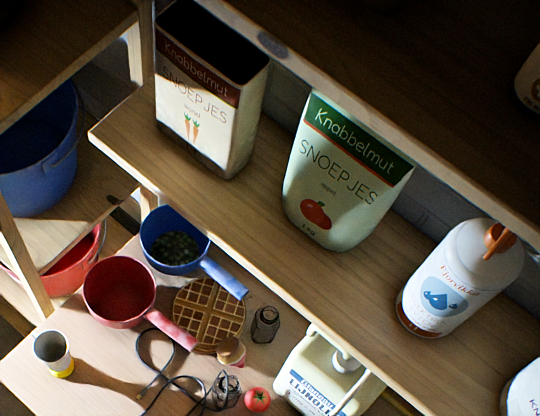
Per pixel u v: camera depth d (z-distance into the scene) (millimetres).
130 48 1072
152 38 1057
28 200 1287
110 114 1019
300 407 1305
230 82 791
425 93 551
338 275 941
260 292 1434
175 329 1292
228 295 1390
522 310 929
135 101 1027
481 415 881
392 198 803
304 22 572
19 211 1325
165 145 1003
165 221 1439
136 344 1388
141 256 1457
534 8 581
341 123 773
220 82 803
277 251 951
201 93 847
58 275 1586
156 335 1400
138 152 999
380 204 813
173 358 1385
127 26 988
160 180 984
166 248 1441
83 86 1417
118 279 1419
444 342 912
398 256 952
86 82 1392
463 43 568
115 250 1824
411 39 568
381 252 953
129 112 1021
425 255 953
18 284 1788
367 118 556
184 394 1362
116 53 1215
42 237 1348
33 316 1761
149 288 1394
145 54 1073
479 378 897
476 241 734
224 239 956
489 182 526
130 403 1354
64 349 1333
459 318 832
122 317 1408
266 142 1008
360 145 774
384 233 963
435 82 555
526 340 915
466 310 805
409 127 541
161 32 816
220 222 964
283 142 1008
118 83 1295
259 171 992
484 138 539
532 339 916
